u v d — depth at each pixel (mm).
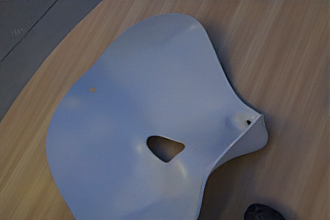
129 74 260
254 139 196
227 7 271
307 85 214
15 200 287
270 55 235
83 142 239
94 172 231
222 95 234
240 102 224
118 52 258
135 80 260
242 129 217
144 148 237
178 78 254
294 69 222
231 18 264
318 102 206
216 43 260
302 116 207
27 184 288
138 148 239
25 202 281
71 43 344
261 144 200
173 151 238
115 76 259
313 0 238
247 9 261
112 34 321
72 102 247
